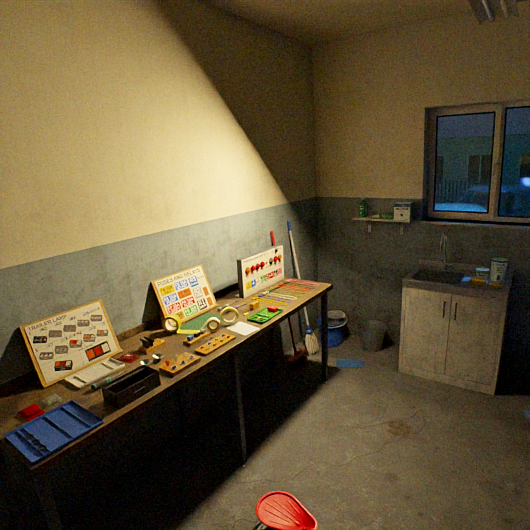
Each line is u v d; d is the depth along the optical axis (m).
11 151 1.732
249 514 2.118
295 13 2.867
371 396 3.143
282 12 2.835
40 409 1.675
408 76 3.308
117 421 1.605
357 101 3.627
